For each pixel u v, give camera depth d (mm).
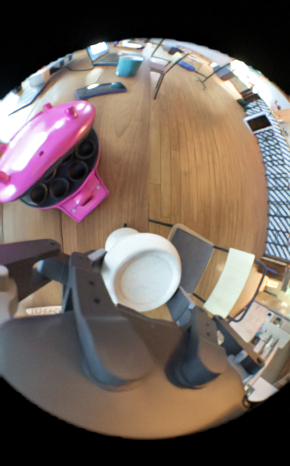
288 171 1235
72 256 55
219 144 1190
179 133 978
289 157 1007
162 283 94
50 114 60
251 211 1670
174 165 1029
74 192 167
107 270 79
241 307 2407
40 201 154
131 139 213
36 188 144
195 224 1222
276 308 1774
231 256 603
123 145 211
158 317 1296
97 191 190
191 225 1206
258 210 1805
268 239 2288
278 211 1887
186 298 84
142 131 216
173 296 102
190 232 662
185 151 1040
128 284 84
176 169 1044
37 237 184
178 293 97
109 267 79
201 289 1458
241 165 1420
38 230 183
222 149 1220
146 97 188
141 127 212
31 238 179
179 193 1097
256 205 1742
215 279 1534
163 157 979
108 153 205
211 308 583
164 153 974
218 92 1025
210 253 735
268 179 1977
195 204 1182
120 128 198
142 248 80
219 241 1412
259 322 1683
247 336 1483
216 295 607
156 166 975
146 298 92
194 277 716
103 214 228
